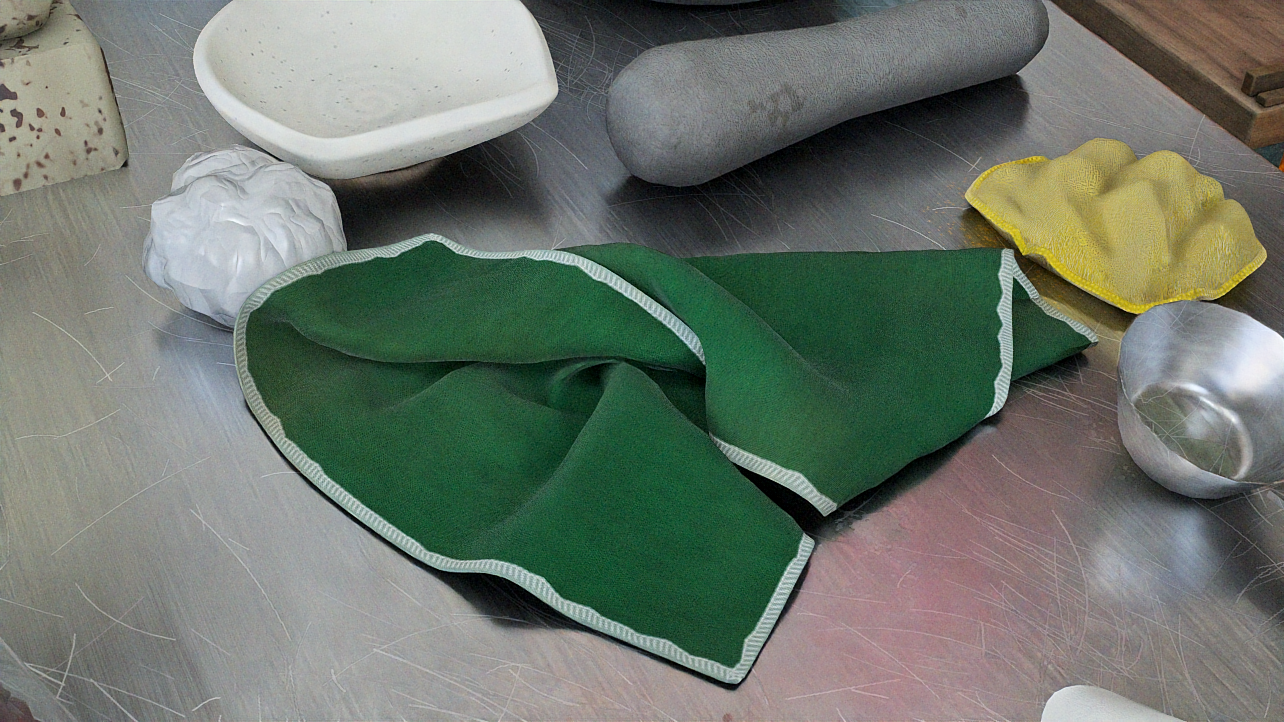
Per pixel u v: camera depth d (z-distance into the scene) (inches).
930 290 20.77
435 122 21.28
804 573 17.55
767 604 17.05
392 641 16.53
